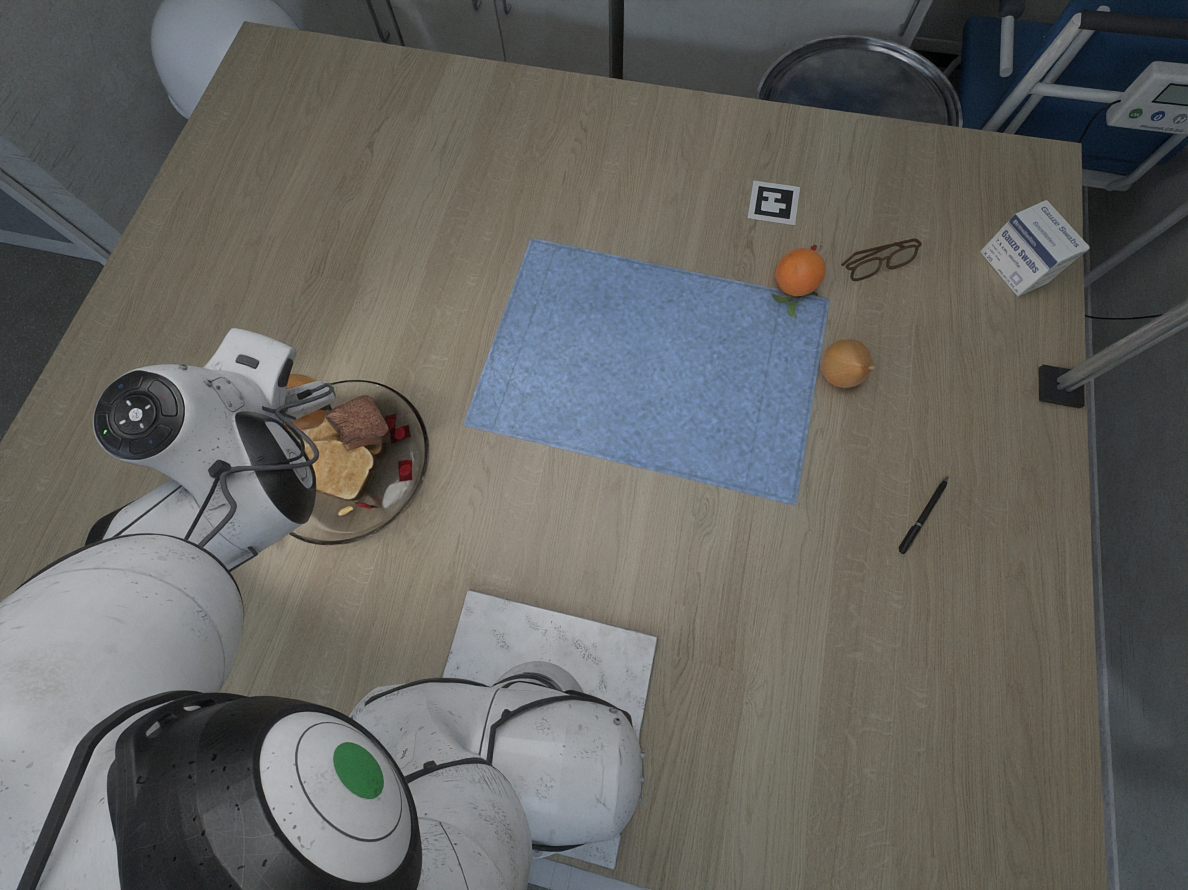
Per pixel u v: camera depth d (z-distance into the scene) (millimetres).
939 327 1049
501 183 1185
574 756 493
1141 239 1475
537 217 1155
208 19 1400
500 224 1153
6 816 226
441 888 309
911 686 865
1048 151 1162
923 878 791
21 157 1492
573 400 1023
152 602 307
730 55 1612
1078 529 929
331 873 205
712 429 998
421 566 944
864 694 863
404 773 417
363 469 965
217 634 334
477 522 964
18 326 1995
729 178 1169
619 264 1109
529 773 487
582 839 494
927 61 1379
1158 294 1499
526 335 1067
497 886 338
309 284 1123
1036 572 910
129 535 361
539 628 892
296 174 1209
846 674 873
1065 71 1259
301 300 1112
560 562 939
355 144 1229
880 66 1382
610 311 1077
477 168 1199
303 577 945
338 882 203
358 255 1140
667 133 1211
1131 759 1314
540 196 1171
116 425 491
